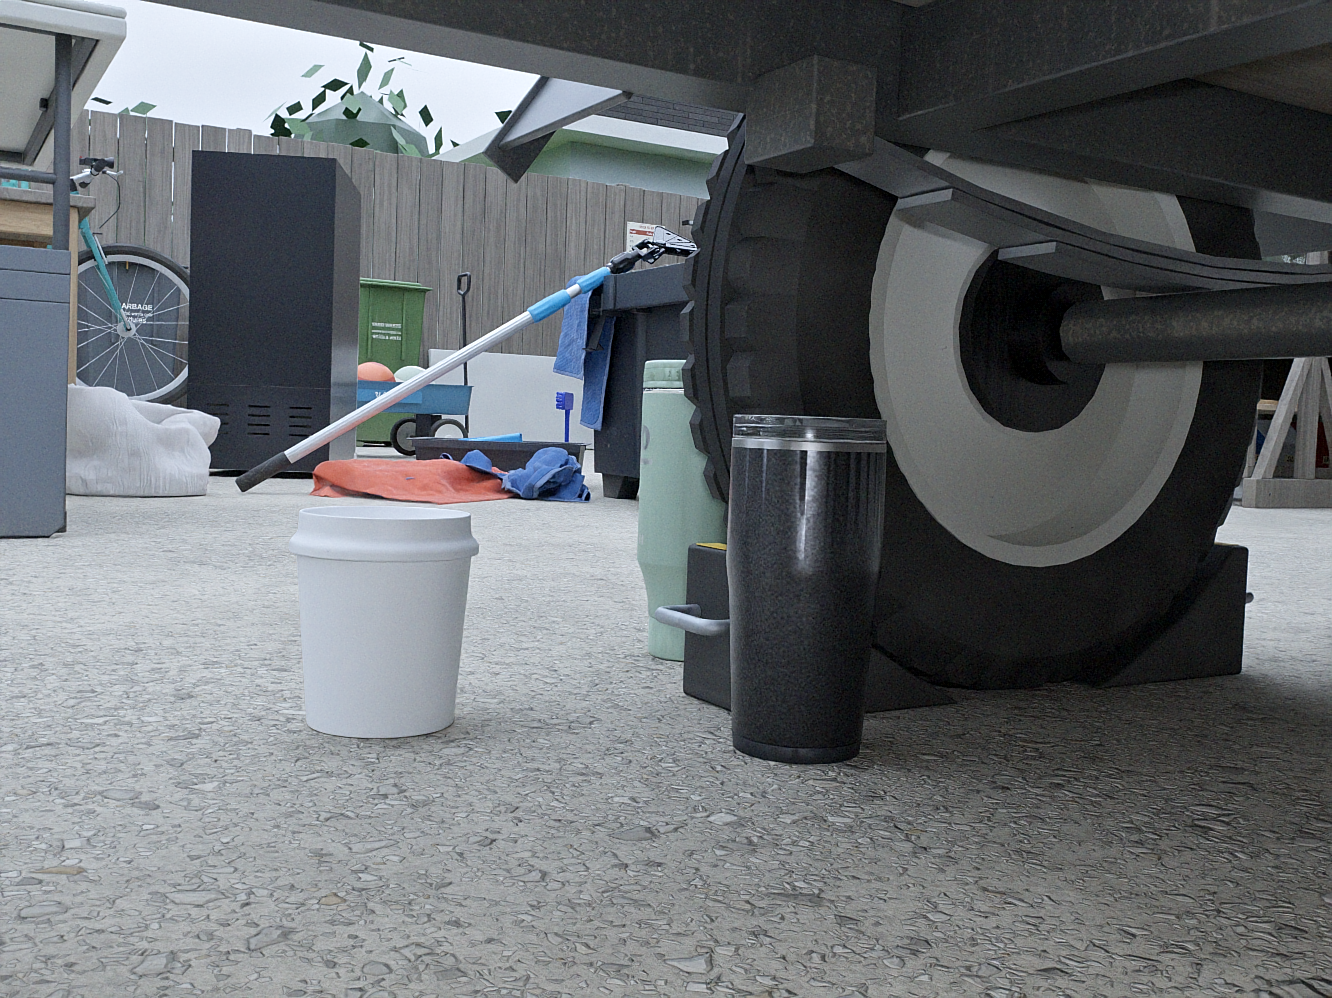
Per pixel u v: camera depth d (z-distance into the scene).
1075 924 0.491
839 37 0.691
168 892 0.489
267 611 1.181
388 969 0.428
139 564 1.496
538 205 8.406
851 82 0.635
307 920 0.467
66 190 1.804
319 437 2.863
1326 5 0.503
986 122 0.710
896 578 0.839
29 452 1.741
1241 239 0.994
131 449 2.589
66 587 1.287
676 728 0.784
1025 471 0.955
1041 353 0.875
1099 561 0.946
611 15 0.622
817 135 0.627
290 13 0.569
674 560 0.990
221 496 2.706
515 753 0.711
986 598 0.881
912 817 0.620
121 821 0.570
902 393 0.893
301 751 0.699
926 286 0.890
